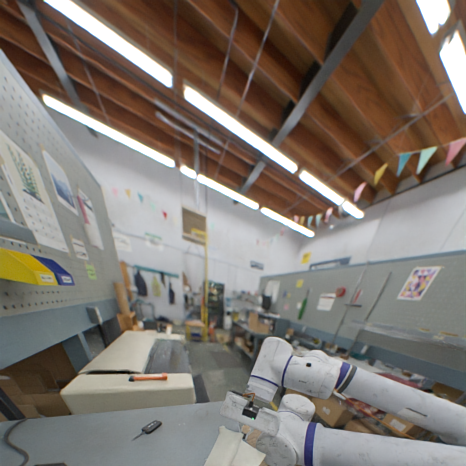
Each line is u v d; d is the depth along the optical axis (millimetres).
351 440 440
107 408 685
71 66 2859
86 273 1001
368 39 2092
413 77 2205
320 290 2422
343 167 3801
